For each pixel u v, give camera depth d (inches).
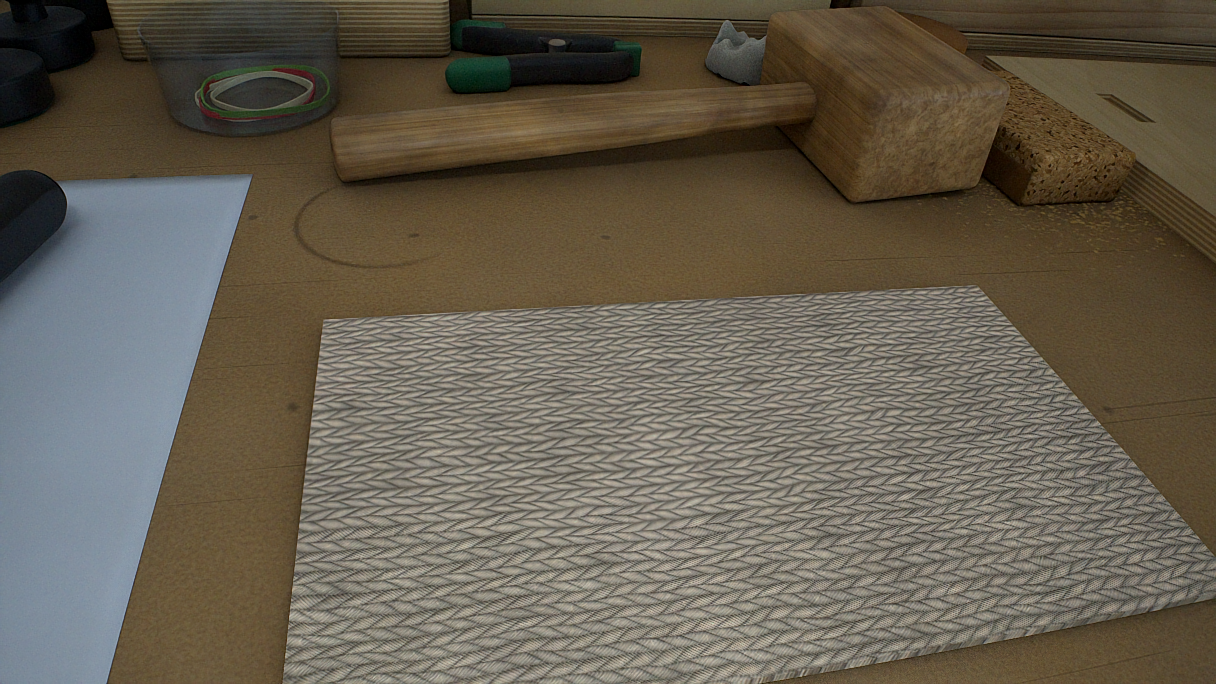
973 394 10.57
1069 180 15.00
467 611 7.52
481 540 8.16
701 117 14.56
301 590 7.53
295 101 15.65
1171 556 8.67
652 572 8.03
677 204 14.14
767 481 9.10
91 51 17.18
